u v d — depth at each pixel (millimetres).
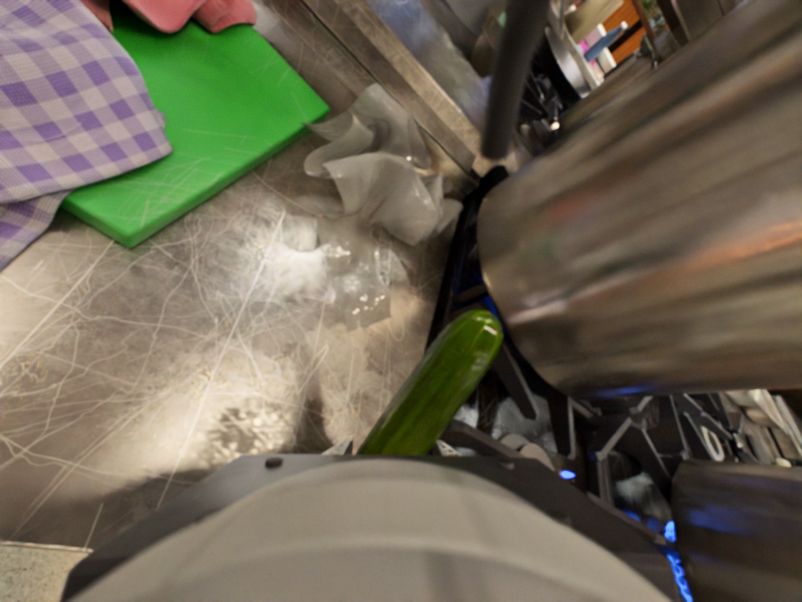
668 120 255
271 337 260
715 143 229
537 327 339
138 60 255
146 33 267
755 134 215
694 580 420
